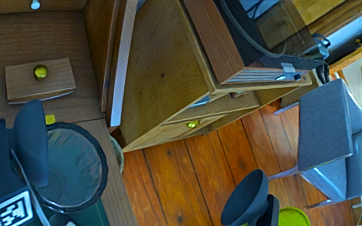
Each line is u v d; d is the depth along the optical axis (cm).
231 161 168.1
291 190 196.5
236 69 57.6
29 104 9.9
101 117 46.1
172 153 145.0
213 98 104.9
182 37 70.2
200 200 144.0
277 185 187.6
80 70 46.8
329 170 154.5
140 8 84.6
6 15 40.5
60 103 42.4
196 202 142.0
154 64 82.2
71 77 41.9
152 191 129.9
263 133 198.6
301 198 201.8
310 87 201.0
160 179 135.0
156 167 136.3
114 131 112.5
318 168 150.5
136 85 92.6
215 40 61.1
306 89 204.5
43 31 44.6
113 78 42.2
